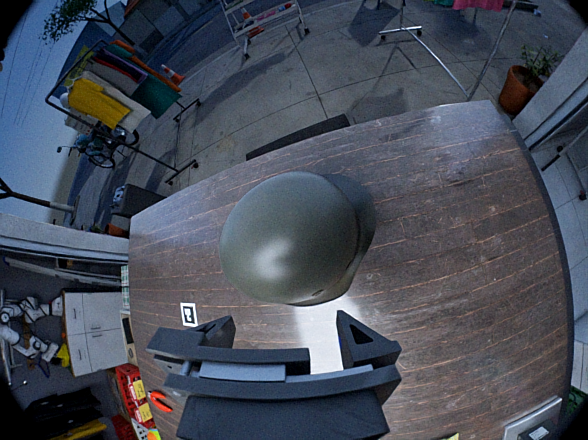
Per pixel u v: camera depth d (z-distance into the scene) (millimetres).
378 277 291
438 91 1086
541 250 186
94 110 845
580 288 411
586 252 433
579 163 532
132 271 527
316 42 1662
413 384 218
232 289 372
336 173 360
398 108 1164
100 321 1143
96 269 1513
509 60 881
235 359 66
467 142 283
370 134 356
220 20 3353
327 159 373
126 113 1035
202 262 416
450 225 268
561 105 347
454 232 263
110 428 723
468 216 259
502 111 872
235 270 205
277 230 193
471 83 999
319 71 1502
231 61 2143
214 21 3552
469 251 246
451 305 236
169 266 455
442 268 257
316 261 194
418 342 239
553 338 130
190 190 492
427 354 227
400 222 300
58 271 884
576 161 549
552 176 651
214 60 2379
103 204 2712
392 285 280
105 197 2740
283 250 189
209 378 58
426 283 261
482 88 958
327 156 375
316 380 58
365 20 1554
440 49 1156
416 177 307
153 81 1344
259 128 1531
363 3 1691
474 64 1013
